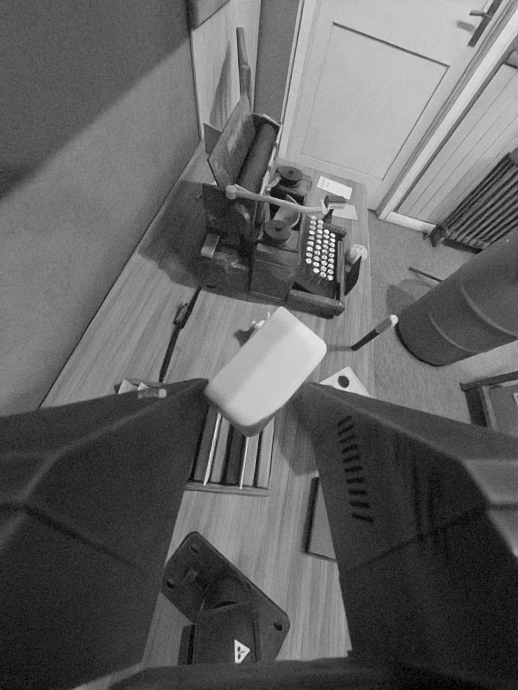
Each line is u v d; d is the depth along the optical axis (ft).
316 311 1.770
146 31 1.459
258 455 1.233
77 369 1.292
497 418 3.962
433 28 3.775
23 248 1.030
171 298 1.588
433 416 0.177
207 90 2.451
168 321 1.513
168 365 1.372
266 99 4.717
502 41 3.612
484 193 5.196
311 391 0.349
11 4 0.805
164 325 1.496
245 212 1.164
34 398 1.257
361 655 0.169
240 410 0.303
